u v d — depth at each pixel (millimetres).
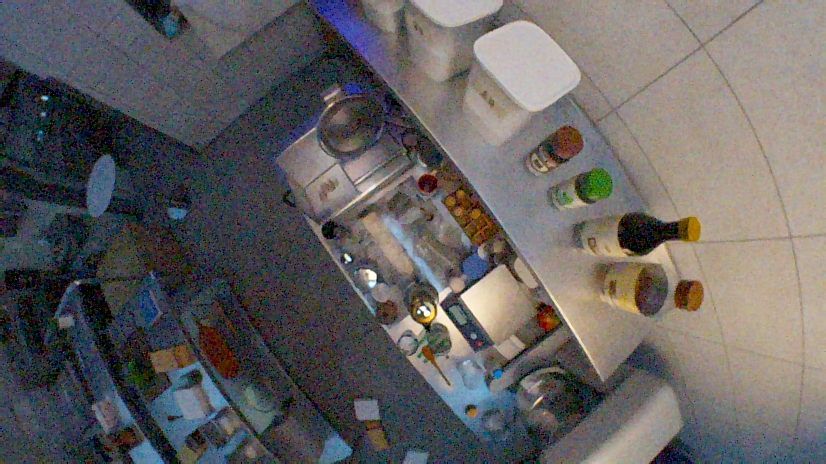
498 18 451
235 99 1844
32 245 923
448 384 1007
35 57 391
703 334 390
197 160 2011
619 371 637
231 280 1918
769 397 204
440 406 1834
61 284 1415
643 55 258
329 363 1865
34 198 800
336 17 495
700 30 162
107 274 1399
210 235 1951
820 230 103
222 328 1688
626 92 326
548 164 393
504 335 941
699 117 233
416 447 1797
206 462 952
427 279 1054
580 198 409
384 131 1047
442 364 1025
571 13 312
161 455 541
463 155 464
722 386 352
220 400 997
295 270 1928
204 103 1636
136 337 1004
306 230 1955
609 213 456
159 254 1645
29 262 942
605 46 304
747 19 101
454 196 1060
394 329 1039
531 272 462
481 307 951
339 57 2090
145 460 520
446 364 1025
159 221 1961
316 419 1631
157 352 956
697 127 244
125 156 2027
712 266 318
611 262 447
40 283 1035
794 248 148
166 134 1564
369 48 486
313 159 914
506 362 1025
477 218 1052
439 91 476
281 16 1464
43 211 919
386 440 1763
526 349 1029
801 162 112
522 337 1034
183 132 1690
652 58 248
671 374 565
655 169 359
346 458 1782
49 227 1031
